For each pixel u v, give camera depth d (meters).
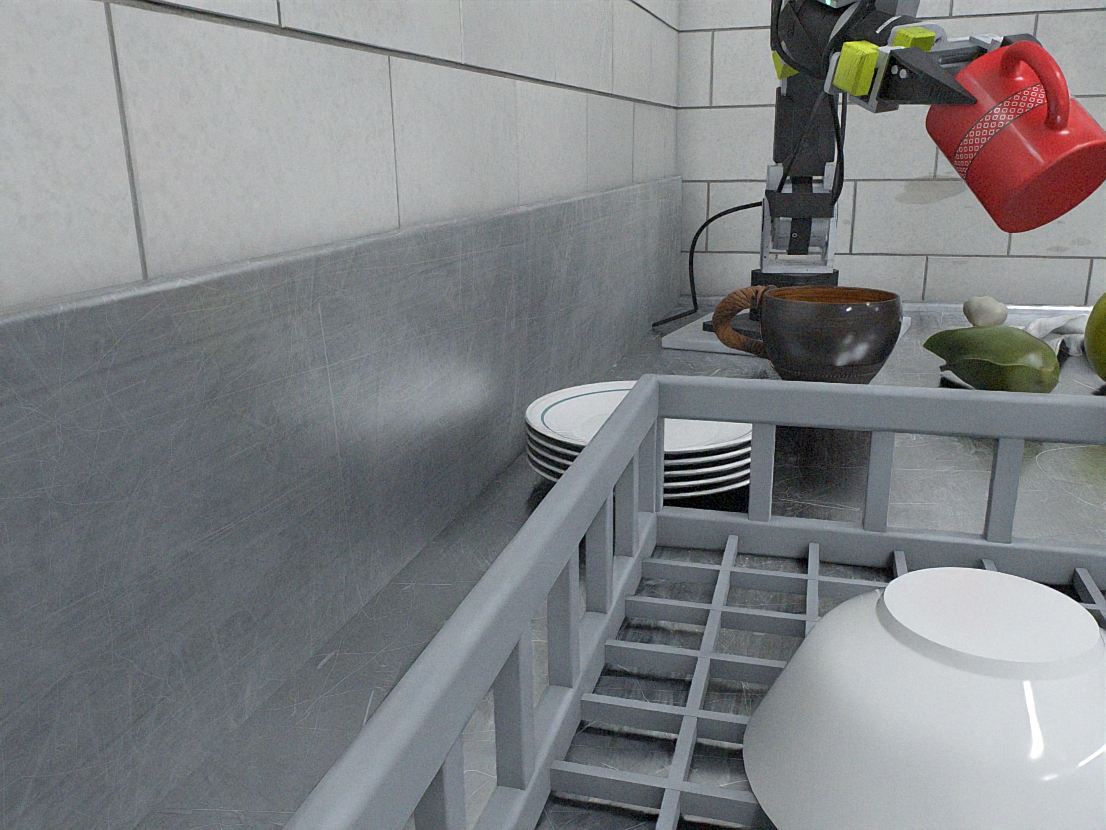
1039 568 0.472
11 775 0.265
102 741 0.299
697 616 0.435
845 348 0.751
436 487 0.544
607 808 0.321
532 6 0.686
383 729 0.201
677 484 0.555
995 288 1.243
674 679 0.397
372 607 0.465
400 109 0.494
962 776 0.257
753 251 1.323
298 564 0.405
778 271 1.043
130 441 0.302
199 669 0.344
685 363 0.970
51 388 0.270
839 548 0.498
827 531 0.498
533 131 0.708
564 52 0.771
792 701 0.308
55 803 0.281
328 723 0.371
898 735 0.269
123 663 0.305
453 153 0.565
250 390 0.362
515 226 0.646
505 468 0.660
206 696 0.349
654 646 0.401
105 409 0.290
